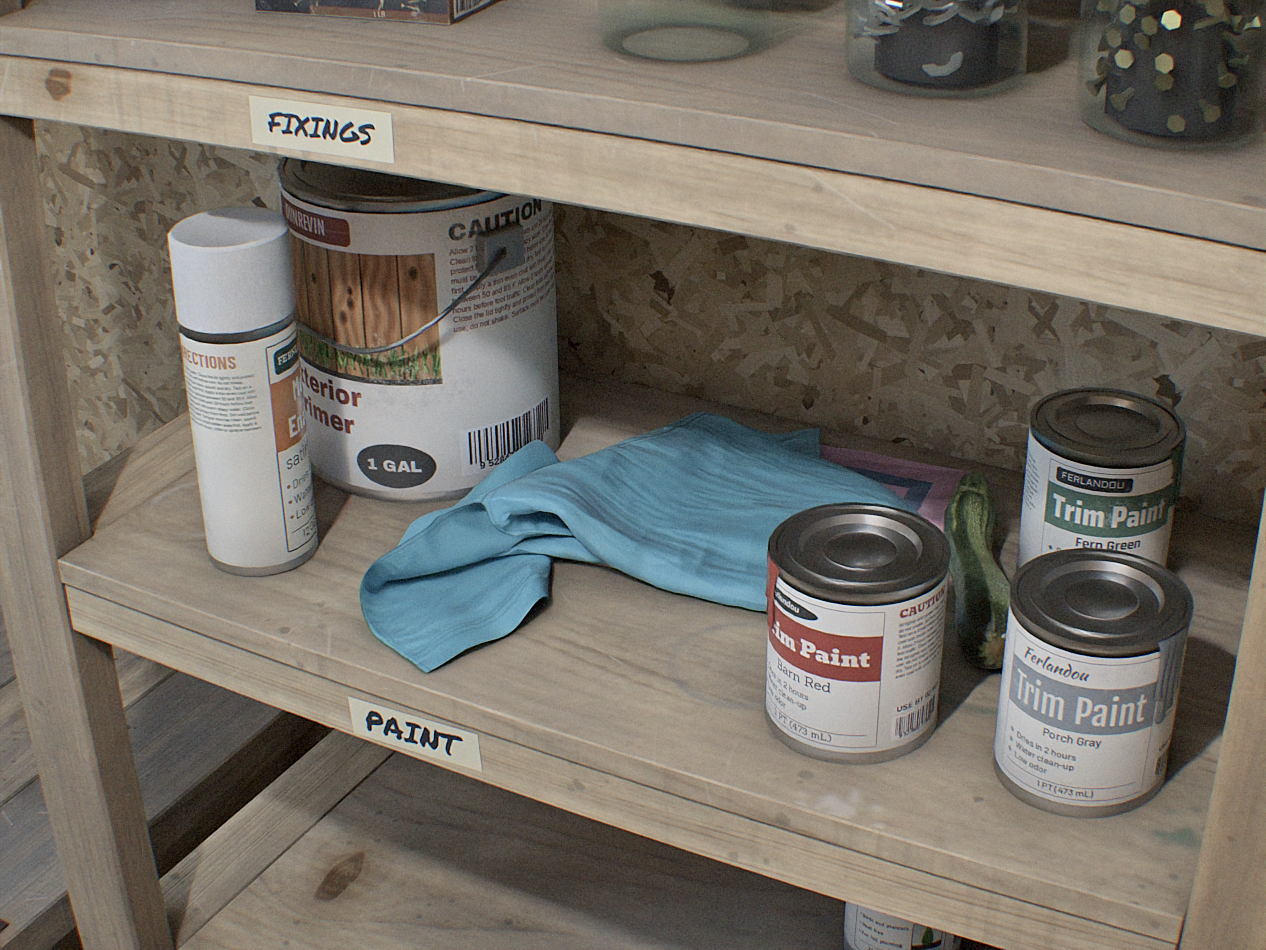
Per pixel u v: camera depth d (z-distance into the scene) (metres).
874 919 1.220
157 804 1.435
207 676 1.062
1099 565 0.889
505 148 0.808
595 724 0.943
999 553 1.092
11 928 1.294
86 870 1.217
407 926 1.300
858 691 0.892
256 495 1.047
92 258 1.518
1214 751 0.913
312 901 1.322
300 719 1.578
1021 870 0.837
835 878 0.892
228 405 1.020
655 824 0.935
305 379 1.154
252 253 0.985
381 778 1.457
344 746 1.495
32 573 1.102
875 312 1.188
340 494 1.159
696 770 0.909
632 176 0.783
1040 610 0.850
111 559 1.087
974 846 0.853
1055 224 0.701
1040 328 1.136
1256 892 0.775
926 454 1.204
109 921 1.231
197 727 1.530
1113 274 0.698
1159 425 1.020
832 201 0.743
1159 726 0.858
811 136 0.734
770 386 1.249
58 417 1.064
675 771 0.910
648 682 0.977
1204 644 1.001
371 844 1.383
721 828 0.914
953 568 1.041
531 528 1.073
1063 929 0.839
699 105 0.760
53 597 1.100
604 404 1.271
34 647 1.134
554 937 1.292
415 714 0.986
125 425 1.582
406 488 1.145
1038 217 0.704
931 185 0.718
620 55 0.830
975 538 1.056
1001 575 1.008
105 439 1.604
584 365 1.316
